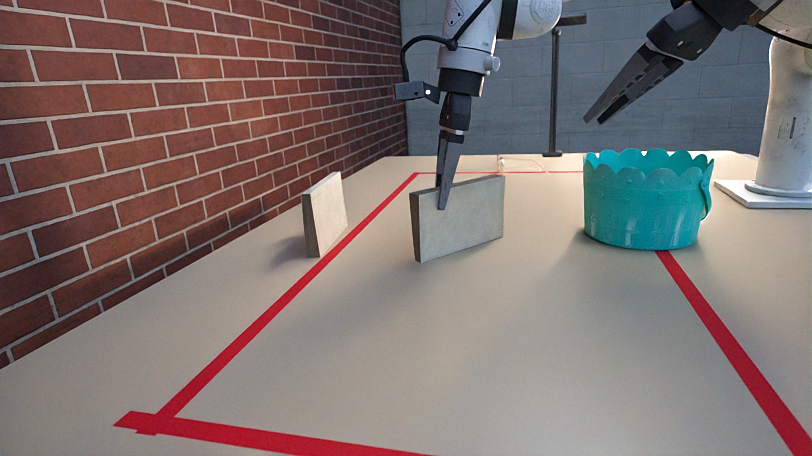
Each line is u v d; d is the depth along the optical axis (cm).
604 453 33.5
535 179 120.3
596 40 316.0
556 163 139.4
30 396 44.0
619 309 53.2
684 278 59.8
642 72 53.1
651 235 68.6
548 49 324.9
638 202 67.5
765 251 66.7
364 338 50.4
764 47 294.5
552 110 147.6
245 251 79.9
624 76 54.2
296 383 43.5
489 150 355.8
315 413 39.4
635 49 312.1
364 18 272.1
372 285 63.5
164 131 125.2
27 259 91.6
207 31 141.0
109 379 45.9
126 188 113.8
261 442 36.5
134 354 50.1
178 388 43.8
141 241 118.5
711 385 39.8
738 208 86.7
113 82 109.7
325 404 40.4
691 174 64.8
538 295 57.7
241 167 158.9
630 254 68.6
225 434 37.5
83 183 102.8
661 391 39.4
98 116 106.0
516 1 60.5
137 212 117.1
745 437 34.1
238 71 156.3
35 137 92.6
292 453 35.2
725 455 32.7
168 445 36.8
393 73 331.1
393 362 45.8
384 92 311.6
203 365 47.3
